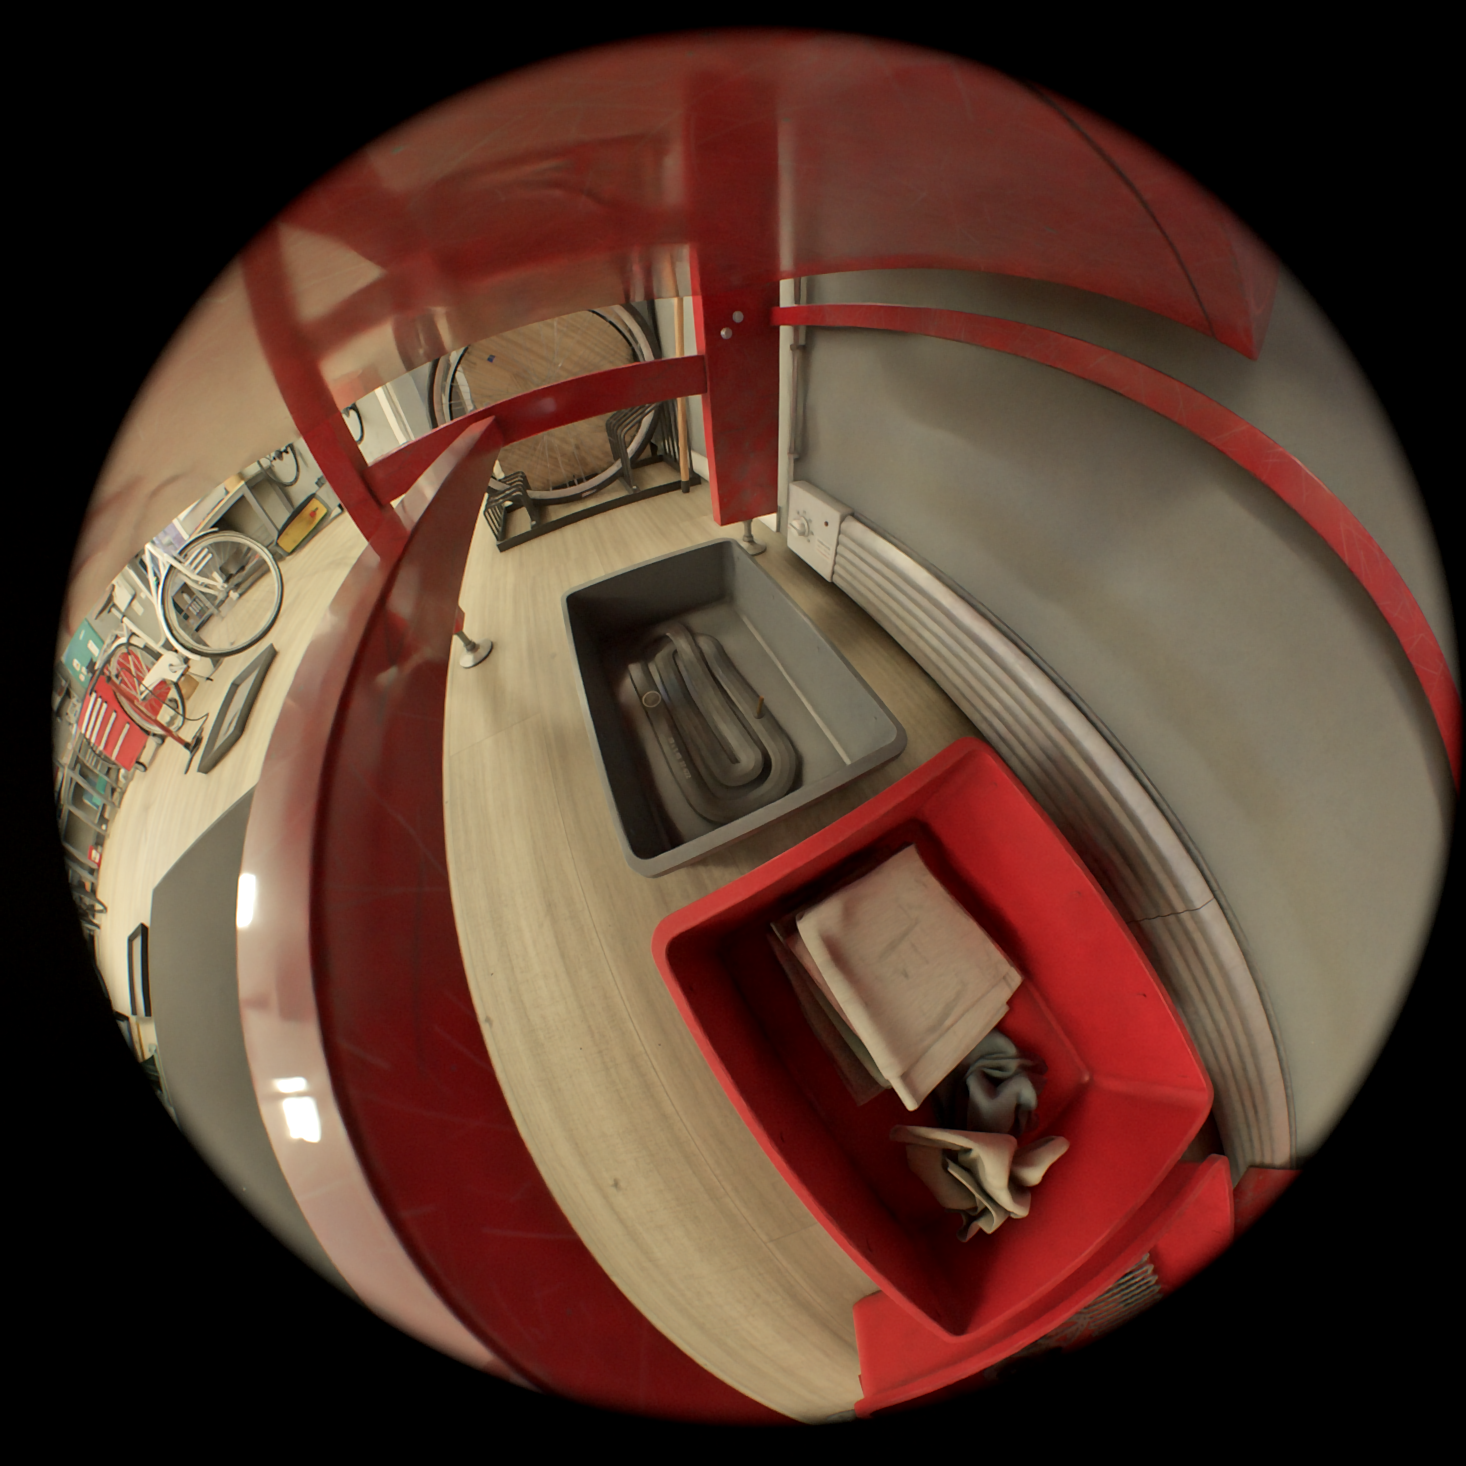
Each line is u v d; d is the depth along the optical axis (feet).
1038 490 0.875
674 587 1.887
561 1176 0.630
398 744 0.225
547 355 2.135
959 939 0.919
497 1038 0.908
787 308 1.064
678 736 1.579
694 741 1.555
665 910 1.217
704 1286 0.379
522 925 1.160
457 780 1.500
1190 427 0.313
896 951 0.889
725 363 1.331
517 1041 0.914
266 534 4.926
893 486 1.437
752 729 1.613
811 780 1.475
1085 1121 0.546
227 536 1.791
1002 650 1.239
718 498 1.980
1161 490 0.529
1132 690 0.856
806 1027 0.980
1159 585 0.656
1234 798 0.571
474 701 1.770
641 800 1.346
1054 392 0.636
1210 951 0.593
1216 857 0.641
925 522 1.389
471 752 1.587
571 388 1.146
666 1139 0.763
